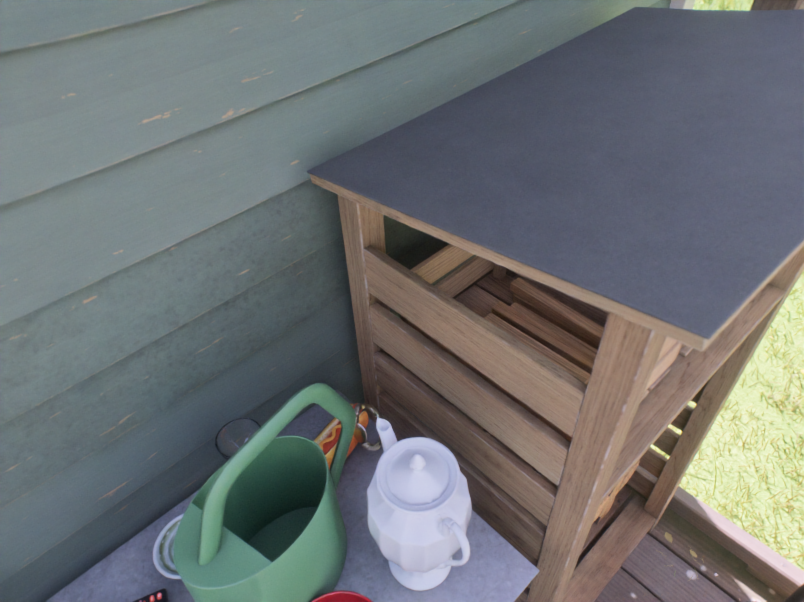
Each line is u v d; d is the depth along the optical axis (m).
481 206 0.639
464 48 0.915
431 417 0.974
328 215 0.882
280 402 1.032
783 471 2.278
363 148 0.796
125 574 0.851
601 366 0.610
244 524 0.841
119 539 0.919
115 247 0.673
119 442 0.827
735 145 0.669
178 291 0.763
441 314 0.787
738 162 0.639
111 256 0.675
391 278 0.835
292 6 0.684
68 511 0.822
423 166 0.732
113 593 0.834
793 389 2.496
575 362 0.948
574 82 0.881
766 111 0.722
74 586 0.844
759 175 0.613
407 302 0.837
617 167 0.666
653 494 1.684
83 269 0.660
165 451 0.891
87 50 0.566
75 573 0.892
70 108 0.577
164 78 0.622
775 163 0.627
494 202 0.642
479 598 0.810
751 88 0.778
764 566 1.654
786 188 0.588
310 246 0.884
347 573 0.839
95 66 0.576
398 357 0.950
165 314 0.766
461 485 0.731
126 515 0.907
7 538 0.780
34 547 0.813
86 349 0.714
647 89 0.824
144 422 0.840
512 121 0.802
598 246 0.554
